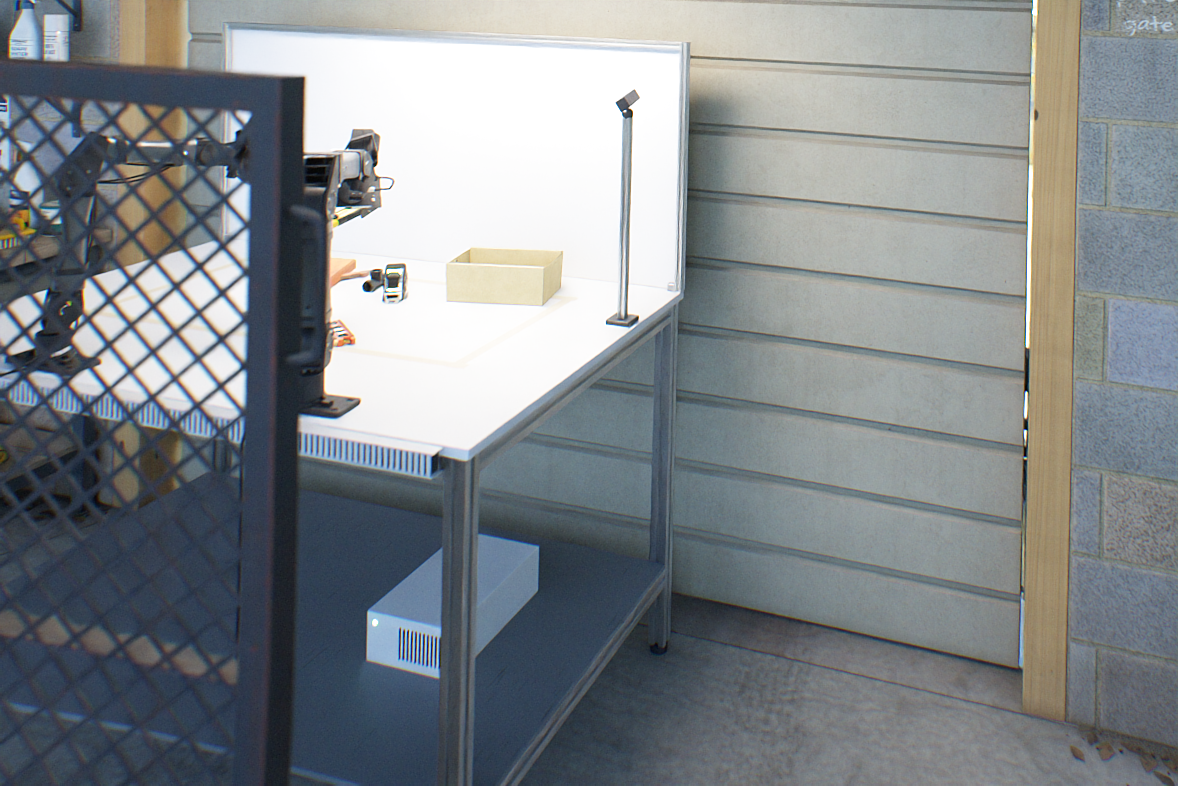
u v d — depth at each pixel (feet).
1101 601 8.529
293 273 3.860
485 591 8.212
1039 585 8.682
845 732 8.459
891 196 9.479
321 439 6.515
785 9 9.753
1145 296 8.381
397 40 10.275
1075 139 8.521
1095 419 8.515
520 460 10.694
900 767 8.111
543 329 8.358
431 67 10.165
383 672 7.837
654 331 8.909
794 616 9.836
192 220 11.920
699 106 10.037
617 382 10.401
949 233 9.326
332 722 7.336
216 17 11.770
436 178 10.168
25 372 4.170
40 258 4.149
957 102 9.281
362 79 10.404
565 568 9.202
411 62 10.232
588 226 9.684
